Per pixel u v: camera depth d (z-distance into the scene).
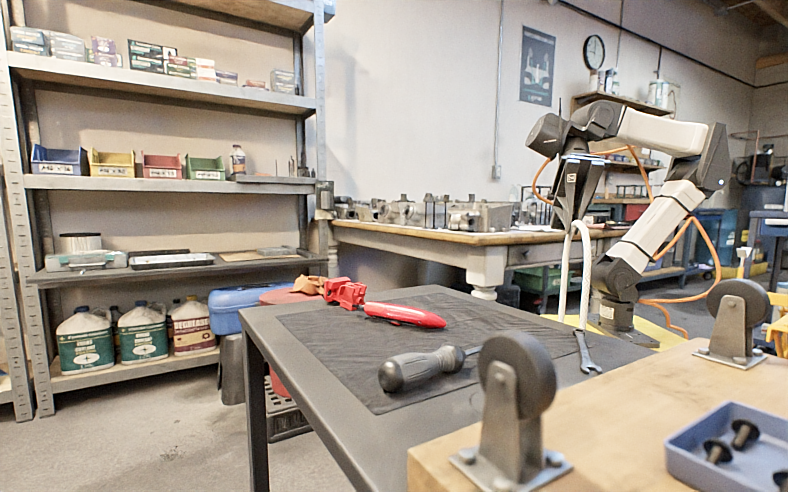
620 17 3.753
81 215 1.813
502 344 0.224
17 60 1.383
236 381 1.664
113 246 1.893
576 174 0.666
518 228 1.459
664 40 4.221
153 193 1.950
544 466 0.229
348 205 2.083
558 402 0.312
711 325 2.834
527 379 0.210
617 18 3.738
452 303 0.758
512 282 3.248
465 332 0.587
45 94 1.695
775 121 5.440
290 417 1.574
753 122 5.643
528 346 0.212
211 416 1.576
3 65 1.364
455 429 0.337
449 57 2.779
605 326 0.809
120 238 1.903
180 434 1.453
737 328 0.392
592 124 0.719
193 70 1.831
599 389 0.335
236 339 1.659
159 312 1.780
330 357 0.489
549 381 0.206
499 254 1.234
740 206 5.426
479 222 1.240
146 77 1.584
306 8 1.877
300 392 0.402
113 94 1.809
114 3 1.776
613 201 3.245
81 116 1.767
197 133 2.017
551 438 0.264
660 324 2.847
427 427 0.340
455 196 2.974
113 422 1.527
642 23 3.965
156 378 1.908
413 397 0.390
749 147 5.697
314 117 2.326
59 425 1.503
